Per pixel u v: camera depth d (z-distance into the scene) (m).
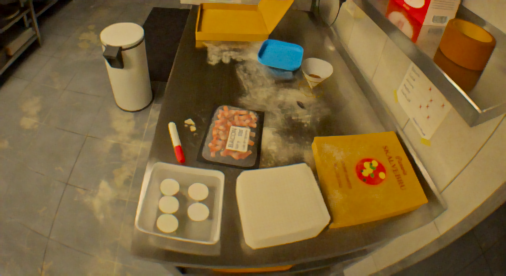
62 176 1.023
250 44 1.134
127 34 1.568
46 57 1.987
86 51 2.227
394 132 0.657
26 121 1.270
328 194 0.469
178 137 0.617
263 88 0.873
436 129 0.533
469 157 0.396
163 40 2.640
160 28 2.858
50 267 0.447
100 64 2.098
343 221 0.400
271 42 1.141
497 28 0.392
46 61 1.936
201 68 0.937
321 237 0.395
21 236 0.514
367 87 0.857
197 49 1.050
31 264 0.382
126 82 1.571
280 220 0.382
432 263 0.662
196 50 1.042
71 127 1.387
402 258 0.450
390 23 0.461
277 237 0.351
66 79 1.806
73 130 1.370
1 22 1.526
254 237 0.345
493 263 0.411
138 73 1.612
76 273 0.503
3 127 1.120
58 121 1.392
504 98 0.241
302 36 1.247
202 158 0.577
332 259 0.521
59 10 2.881
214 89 0.840
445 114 0.514
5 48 1.578
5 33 1.757
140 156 1.345
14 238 0.466
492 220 0.757
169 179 0.474
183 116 0.707
